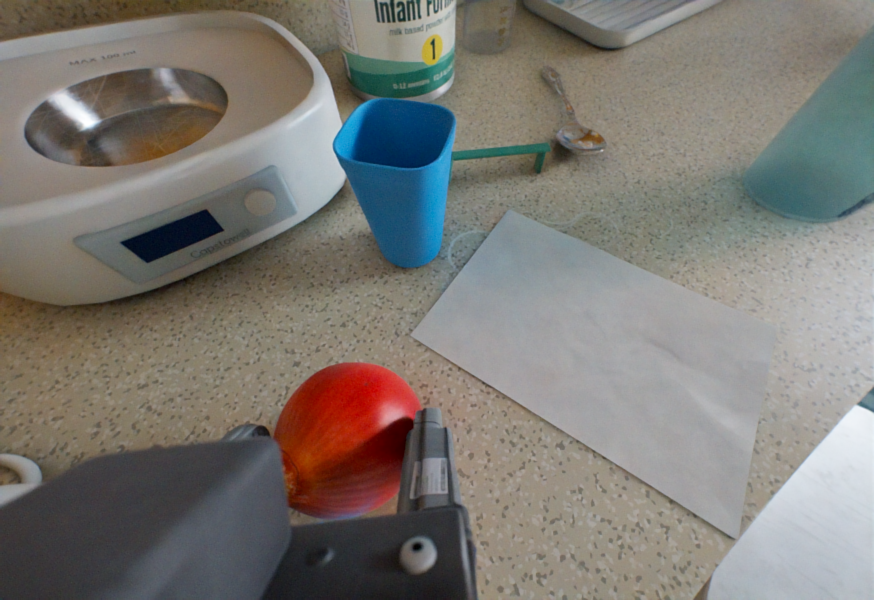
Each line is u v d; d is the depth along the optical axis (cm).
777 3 47.8
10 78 25.7
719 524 17.8
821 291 25.0
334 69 42.1
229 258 27.0
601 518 17.9
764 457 19.4
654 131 35.0
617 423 20.3
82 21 32.6
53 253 19.6
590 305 24.5
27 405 21.4
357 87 37.6
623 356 22.5
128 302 25.0
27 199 19.5
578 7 48.3
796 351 22.6
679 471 19.0
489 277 25.7
